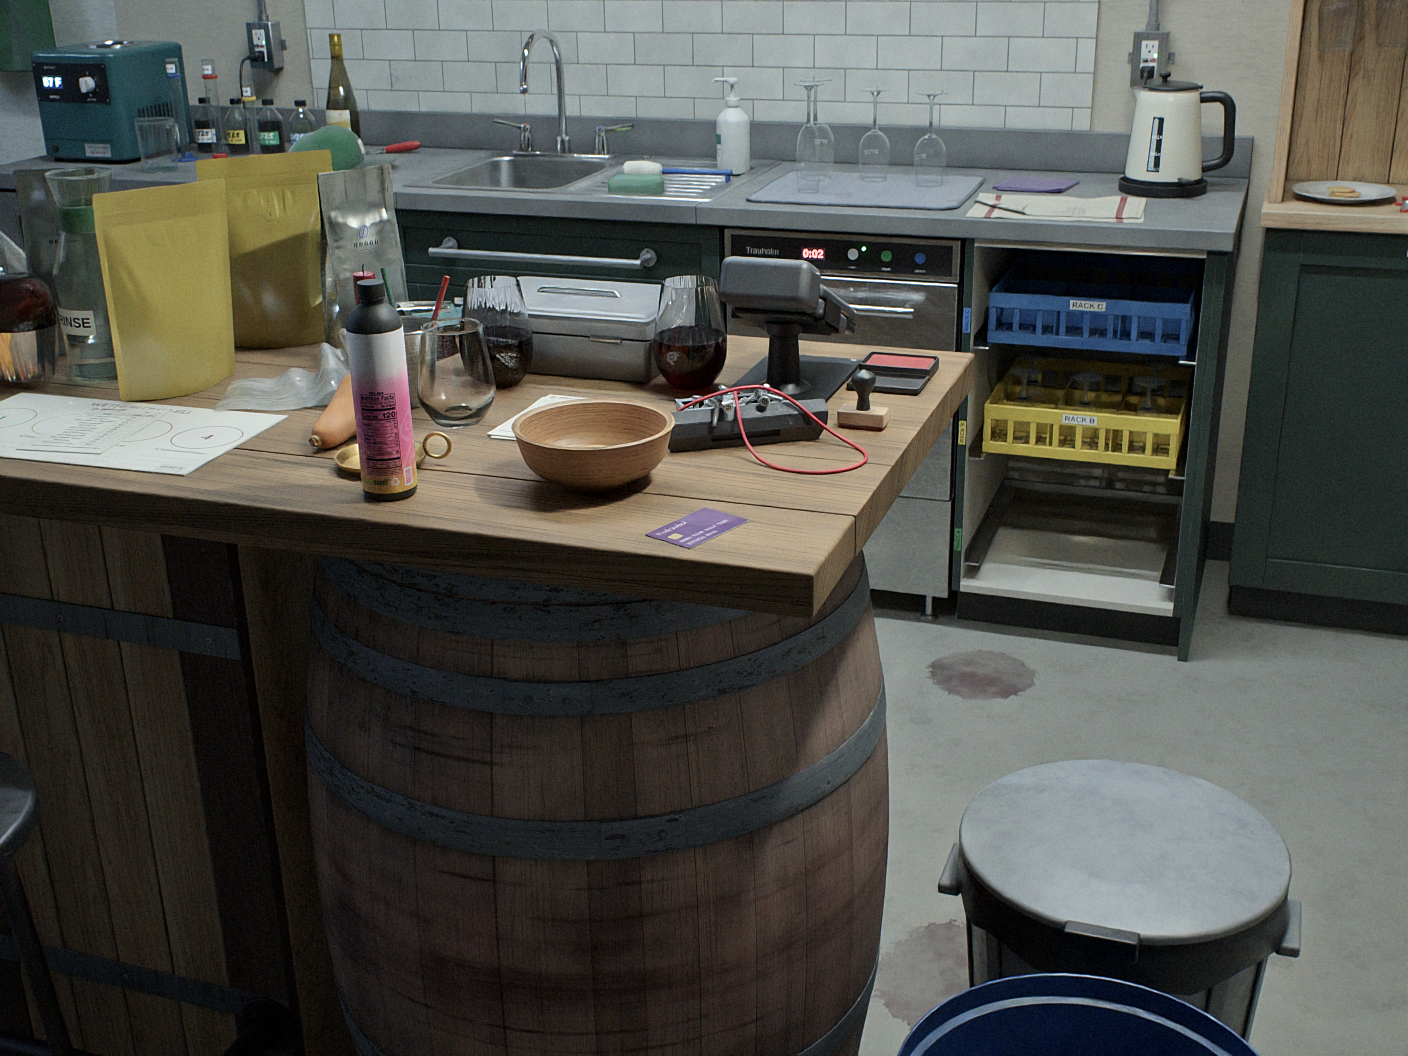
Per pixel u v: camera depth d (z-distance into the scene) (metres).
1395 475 3.368
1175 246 3.114
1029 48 3.642
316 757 1.811
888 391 1.874
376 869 1.742
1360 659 3.423
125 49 4.010
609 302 1.962
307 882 2.081
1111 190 3.477
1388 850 2.762
